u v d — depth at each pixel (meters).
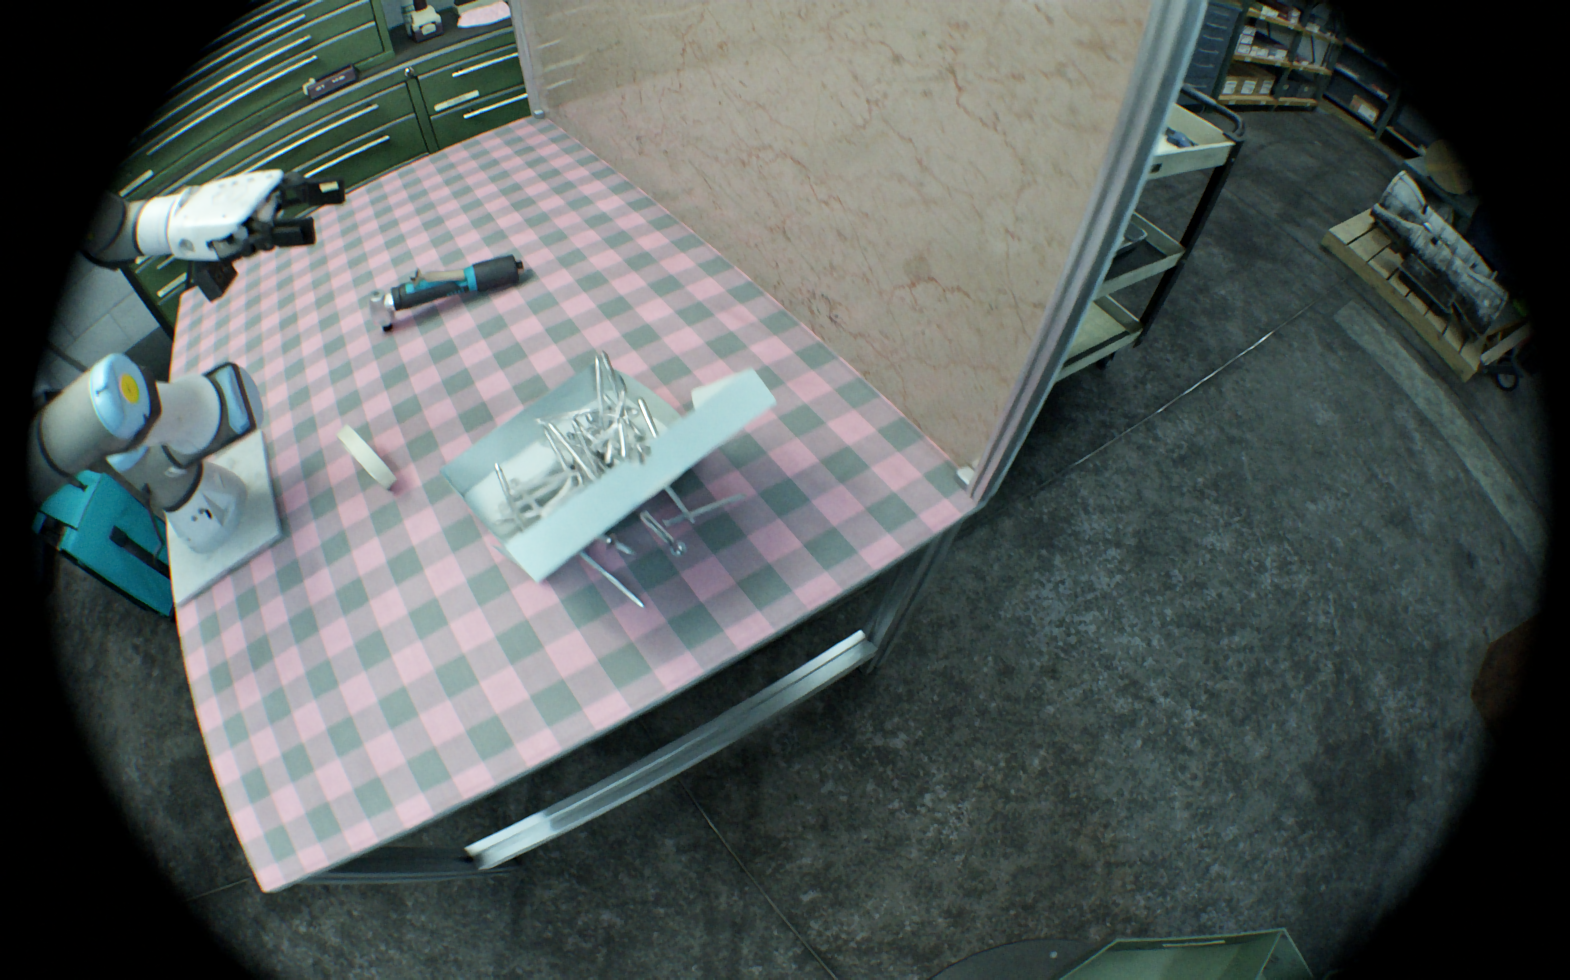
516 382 0.775
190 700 1.167
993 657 1.338
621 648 0.602
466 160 1.111
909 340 0.661
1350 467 1.632
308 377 0.790
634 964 0.974
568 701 0.572
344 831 0.477
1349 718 1.203
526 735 0.552
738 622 0.619
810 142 0.588
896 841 1.131
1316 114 3.884
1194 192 2.470
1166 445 1.647
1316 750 1.169
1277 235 2.354
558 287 0.871
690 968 0.976
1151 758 1.202
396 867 0.656
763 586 0.640
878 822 1.153
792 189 0.666
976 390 0.616
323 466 0.706
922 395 0.699
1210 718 1.242
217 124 0.903
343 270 0.926
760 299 0.854
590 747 1.221
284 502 0.677
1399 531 1.504
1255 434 1.683
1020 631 1.369
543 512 0.601
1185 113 1.099
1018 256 0.471
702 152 0.771
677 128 0.783
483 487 0.692
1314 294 2.122
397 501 0.682
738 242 0.842
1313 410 1.753
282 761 0.507
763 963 0.988
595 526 0.452
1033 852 1.107
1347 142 3.582
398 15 1.291
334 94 1.004
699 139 0.756
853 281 0.681
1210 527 1.510
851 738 1.247
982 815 1.156
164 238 0.365
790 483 0.702
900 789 1.190
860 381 0.779
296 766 0.507
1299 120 3.600
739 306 0.846
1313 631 1.343
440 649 0.592
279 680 0.556
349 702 0.552
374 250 0.951
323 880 0.516
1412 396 1.842
